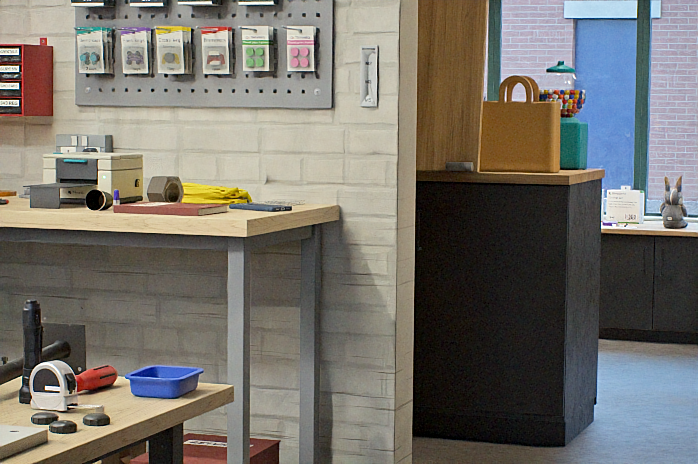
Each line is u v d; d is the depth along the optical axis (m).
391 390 4.150
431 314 5.691
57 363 2.244
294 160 4.193
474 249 5.622
